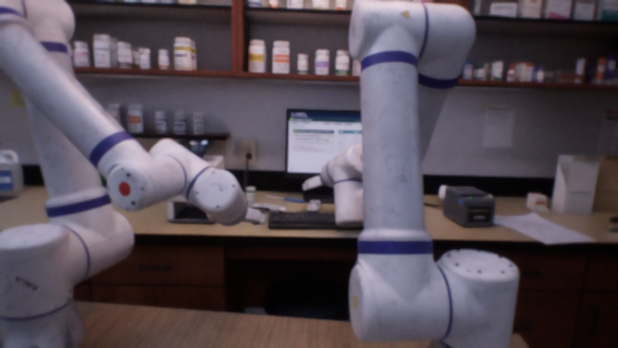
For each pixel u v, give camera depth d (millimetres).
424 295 816
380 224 857
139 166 826
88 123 848
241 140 1950
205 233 1372
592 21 1612
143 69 1575
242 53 1590
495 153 2001
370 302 802
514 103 1956
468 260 888
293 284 1696
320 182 1506
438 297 818
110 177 830
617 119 1986
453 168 2009
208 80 1892
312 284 1700
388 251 828
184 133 1859
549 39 1890
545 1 1662
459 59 972
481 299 820
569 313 1477
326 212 1577
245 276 2049
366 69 928
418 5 934
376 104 896
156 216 1537
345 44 1866
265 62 1729
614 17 1658
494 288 813
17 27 901
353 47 972
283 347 1036
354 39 962
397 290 813
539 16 1647
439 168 2006
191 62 1643
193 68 1709
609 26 1638
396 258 822
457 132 1975
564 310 1474
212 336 1072
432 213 1695
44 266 928
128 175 811
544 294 1459
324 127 1782
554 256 1432
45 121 1039
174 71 1580
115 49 1689
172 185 892
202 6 1556
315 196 1847
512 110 1962
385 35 908
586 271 1447
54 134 1045
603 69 1713
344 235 1397
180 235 1360
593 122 1986
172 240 1363
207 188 916
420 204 872
